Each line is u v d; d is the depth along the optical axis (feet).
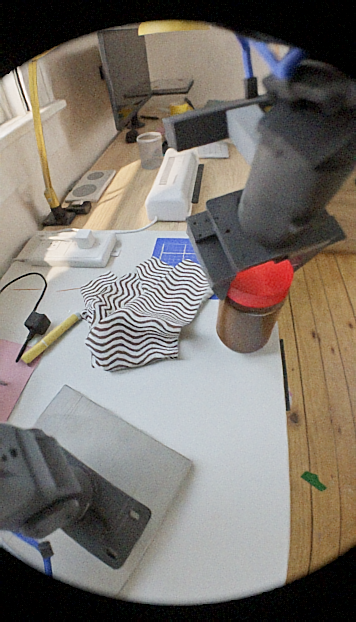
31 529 0.524
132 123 3.777
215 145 2.970
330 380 3.639
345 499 2.710
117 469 0.985
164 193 2.000
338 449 3.072
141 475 0.967
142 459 1.003
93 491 0.894
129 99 2.610
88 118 2.931
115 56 2.102
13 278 1.804
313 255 0.892
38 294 1.681
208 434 1.092
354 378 3.615
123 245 1.918
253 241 0.701
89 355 1.372
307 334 4.134
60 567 0.767
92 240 1.795
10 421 1.177
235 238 0.705
